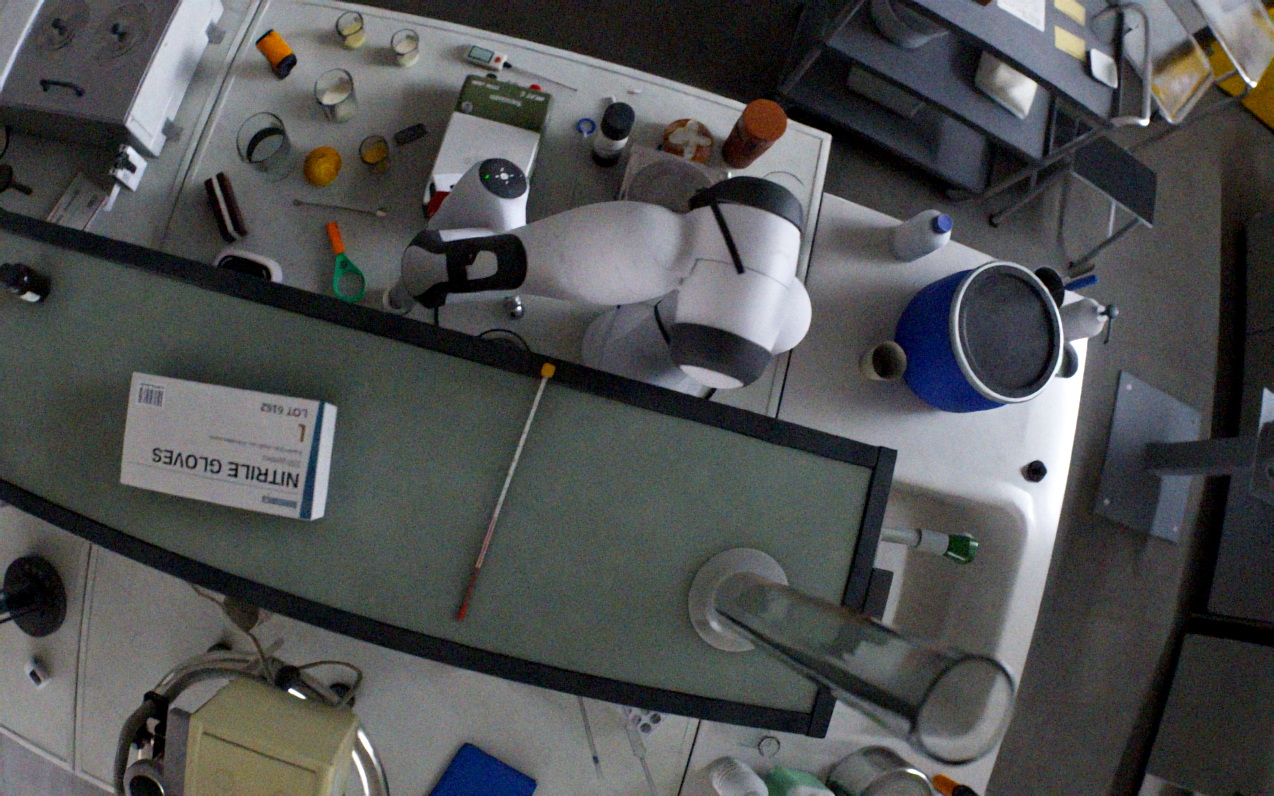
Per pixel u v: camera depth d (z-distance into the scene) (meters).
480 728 1.422
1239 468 2.205
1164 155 2.890
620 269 0.836
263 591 0.828
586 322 1.514
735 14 2.593
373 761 1.285
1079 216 2.763
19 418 0.790
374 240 1.463
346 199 1.460
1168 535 2.719
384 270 1.462
